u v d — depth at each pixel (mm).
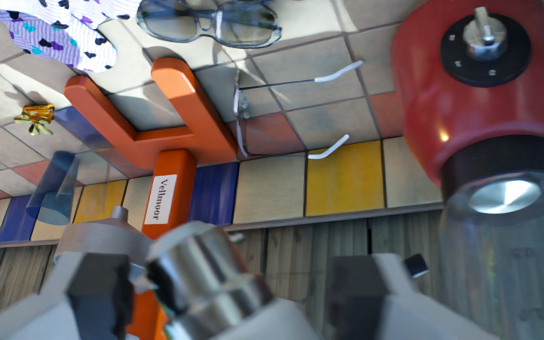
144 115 589
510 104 313
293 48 467
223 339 86
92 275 87
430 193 529
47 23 439
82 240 412
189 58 490
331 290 104
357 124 574
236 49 474
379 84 505
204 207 652
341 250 574
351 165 592
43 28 446
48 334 77
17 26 444
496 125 316
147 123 605
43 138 657
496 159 313
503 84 316
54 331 78
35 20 436
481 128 322
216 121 558
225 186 657
